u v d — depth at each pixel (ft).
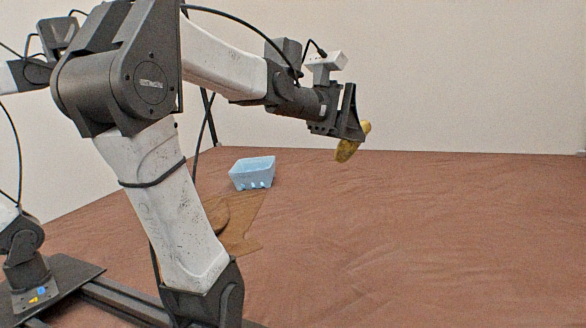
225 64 1.444
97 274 2.497
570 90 3.296
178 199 1.222
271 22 4.639
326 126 2.116
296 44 1.985
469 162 3.667
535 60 3.350
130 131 1.017
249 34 4.878
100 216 3.874
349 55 4.250
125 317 2.206
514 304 1.871
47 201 3.952
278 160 4.713
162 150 1.141
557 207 2.652
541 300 1.870
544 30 3.243
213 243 1.373
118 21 1.166
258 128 5.379
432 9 3.637
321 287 2.222
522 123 3.578
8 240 2.259
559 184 2.964
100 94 0.987
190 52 1.255
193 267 1.284
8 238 2.257
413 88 4.000
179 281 1.337
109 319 2.264
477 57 3.579
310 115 2.070
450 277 2.128
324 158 4.496
